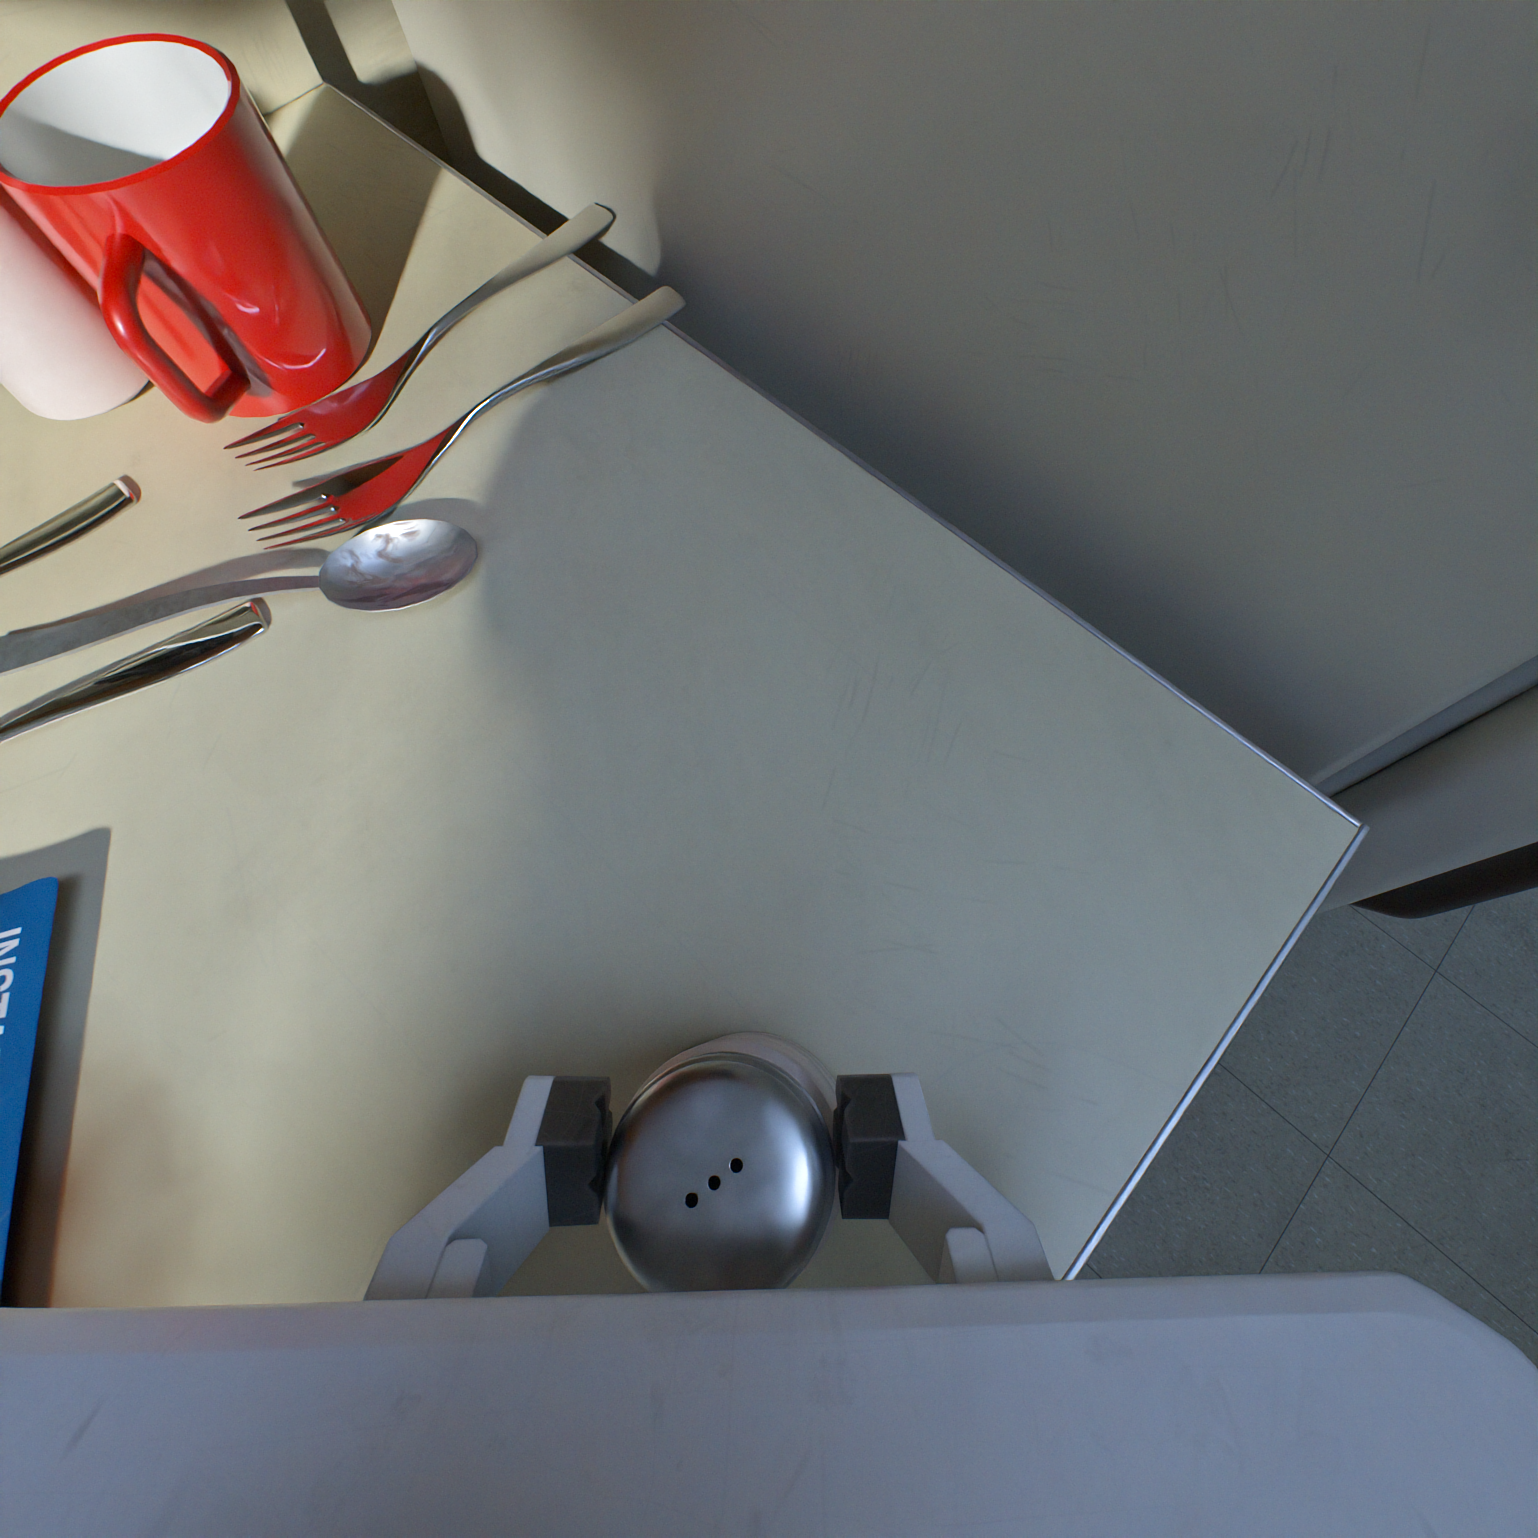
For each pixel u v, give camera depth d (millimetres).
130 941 256
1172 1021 246
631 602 302
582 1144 132
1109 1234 1013
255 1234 226
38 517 317
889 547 311
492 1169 126
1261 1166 1041
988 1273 113
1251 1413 91
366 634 297
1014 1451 87
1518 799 260
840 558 309
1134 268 228
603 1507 81
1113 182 215
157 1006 248
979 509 349
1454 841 291
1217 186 199
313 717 285
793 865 264
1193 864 264
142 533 314
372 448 330
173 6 359
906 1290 103
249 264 284
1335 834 268
